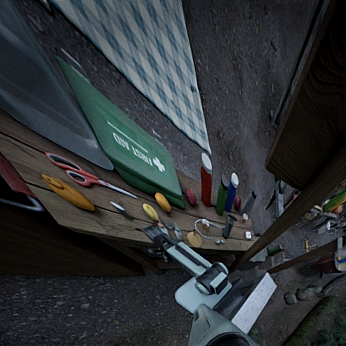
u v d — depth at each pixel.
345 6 0.278
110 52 1.256
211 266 0.380
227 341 0.079
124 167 0.557
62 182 0.493
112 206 0.578
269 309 2.401
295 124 0.349
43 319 0.955
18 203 0.523
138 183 0.602
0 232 0.564
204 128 1.633
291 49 2.540
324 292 3.739
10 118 0.514
